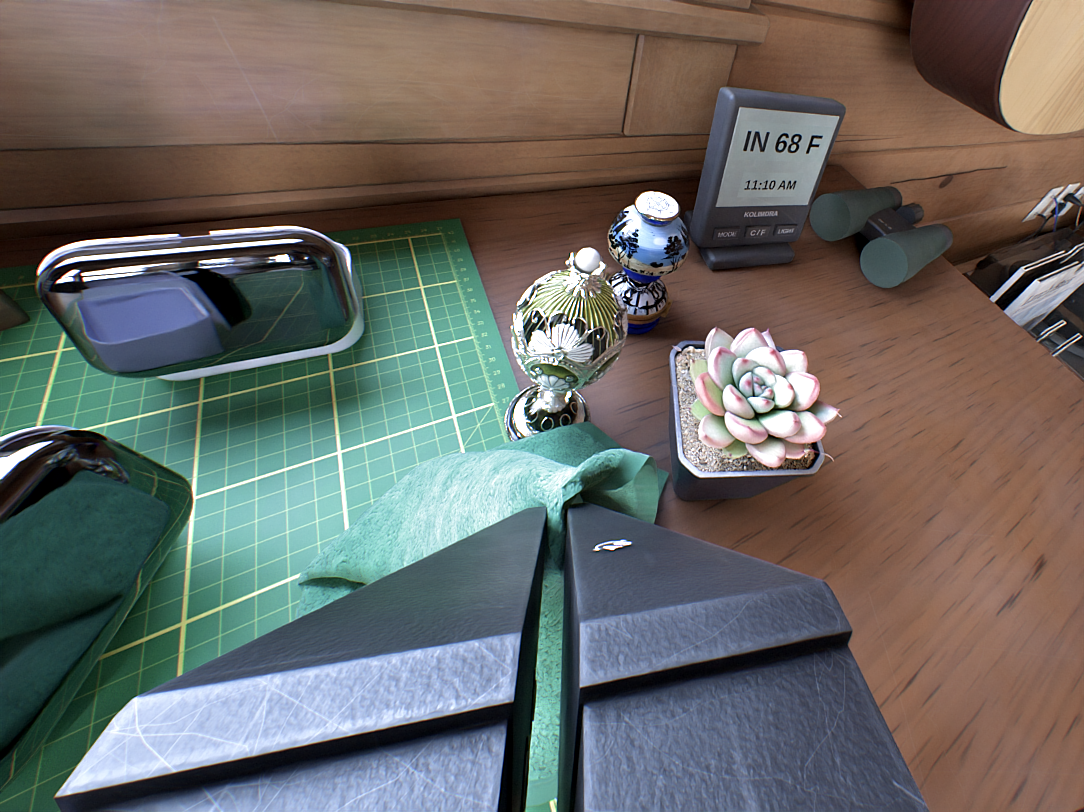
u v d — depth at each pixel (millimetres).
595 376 215
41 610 130
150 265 180
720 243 401
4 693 122
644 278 301
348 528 196
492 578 56
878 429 335
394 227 333
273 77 257
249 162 294
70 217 269
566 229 387
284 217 316
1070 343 748
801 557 258
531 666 67
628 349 321
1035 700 241
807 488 287
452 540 161
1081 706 246
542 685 117
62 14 206
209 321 198
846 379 360
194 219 301
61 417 206
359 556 185
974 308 479
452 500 169
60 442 137
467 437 249
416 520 188
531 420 251
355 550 186
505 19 283
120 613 148
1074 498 342
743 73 445
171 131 251
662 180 490
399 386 257
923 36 405
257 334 210
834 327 397
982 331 455
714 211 377
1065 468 360
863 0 458
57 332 229
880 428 336
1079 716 242
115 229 284
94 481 142
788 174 385
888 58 538
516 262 347
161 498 161
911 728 218
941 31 386
